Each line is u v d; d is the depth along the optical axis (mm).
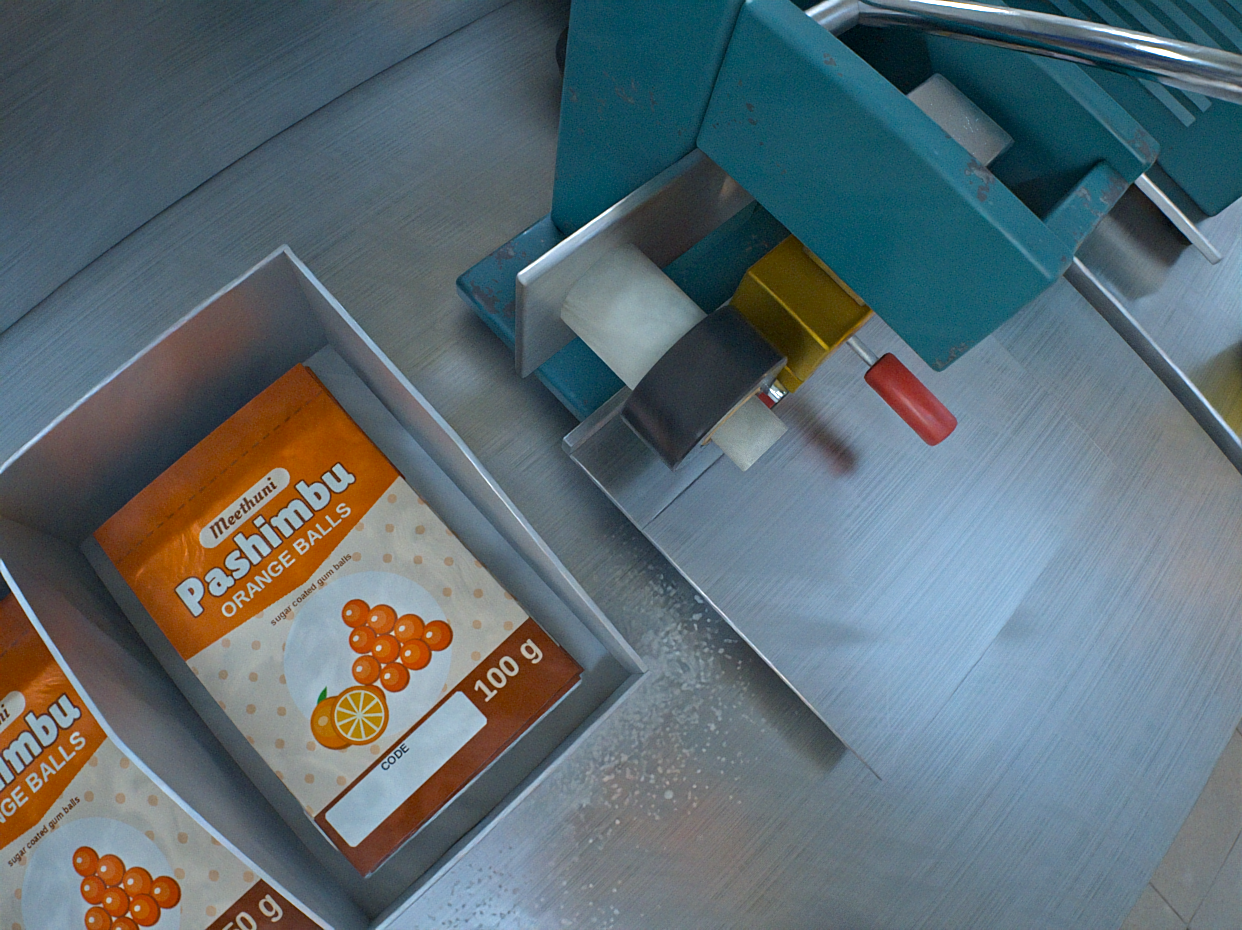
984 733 362
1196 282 480
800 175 225
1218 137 416
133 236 373
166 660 314
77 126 295
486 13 448
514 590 347
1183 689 386
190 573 300
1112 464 383
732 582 334
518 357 283
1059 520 367
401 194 403
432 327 382
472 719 301
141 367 270
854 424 365
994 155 213
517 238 373
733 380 241
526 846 319
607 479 339
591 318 261
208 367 305
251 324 307
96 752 277
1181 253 486
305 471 320
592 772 332
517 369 294
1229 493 431
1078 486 375
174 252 374
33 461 256
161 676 303
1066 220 200
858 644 334
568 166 324
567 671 312
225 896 270
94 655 256
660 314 254
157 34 292
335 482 321
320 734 290
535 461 370
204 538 305
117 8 266
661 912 318
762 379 243
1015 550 359
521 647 312
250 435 321
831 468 356
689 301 263
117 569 296
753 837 333
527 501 364
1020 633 381
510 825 320
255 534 309
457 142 418
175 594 297
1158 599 400
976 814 350
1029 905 340
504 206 409
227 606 299
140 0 271
